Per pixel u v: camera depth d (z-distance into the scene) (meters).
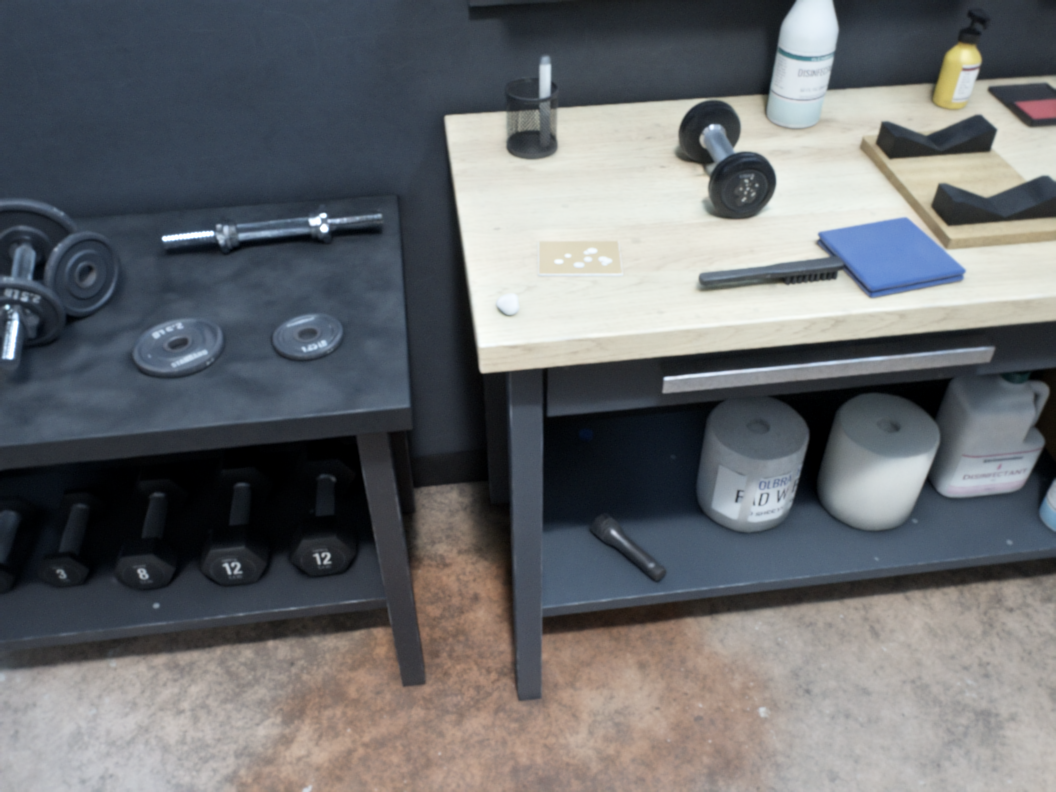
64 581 1.706
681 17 1.512
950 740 1.692
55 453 1.211
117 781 1.646
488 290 1.192
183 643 1.853
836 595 1.928
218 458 1.966
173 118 1.511
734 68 1.582
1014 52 1.631
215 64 1.463
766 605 1.911
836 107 1.575
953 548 1.776
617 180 1.398
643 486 1.899
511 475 1.343
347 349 1.328
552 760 1.669
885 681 1.781
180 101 1.494
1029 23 1.599
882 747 1.683
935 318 1.178
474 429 2.063
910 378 1.323
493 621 1.887
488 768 1.659
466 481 2.165
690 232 1.290
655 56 1.549
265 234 1.500
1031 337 1.300
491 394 1.895
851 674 1.792
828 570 1.740
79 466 1.981
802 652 1.829
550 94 1.446
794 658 1.819
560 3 1.471
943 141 1.417
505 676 1.794
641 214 1.326
